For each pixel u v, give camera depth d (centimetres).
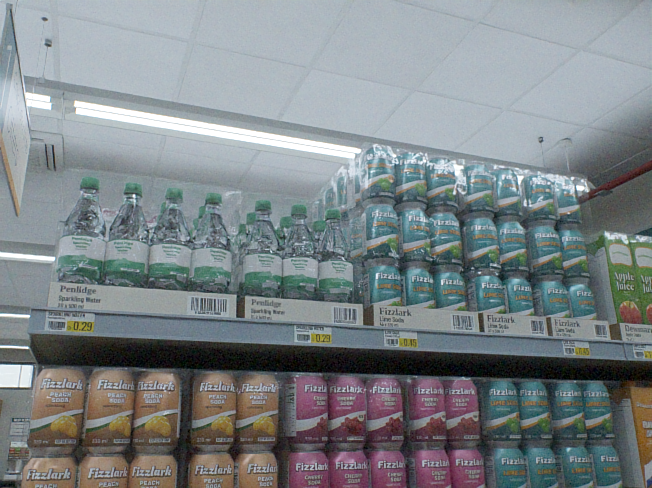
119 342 90.3
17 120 222.7
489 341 107.4
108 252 92.1
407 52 299.7
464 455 101.8
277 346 96.1
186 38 286.9
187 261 95.4
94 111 287.1
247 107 346.5
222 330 90.8
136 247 92.4
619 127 374.5
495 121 365.4
